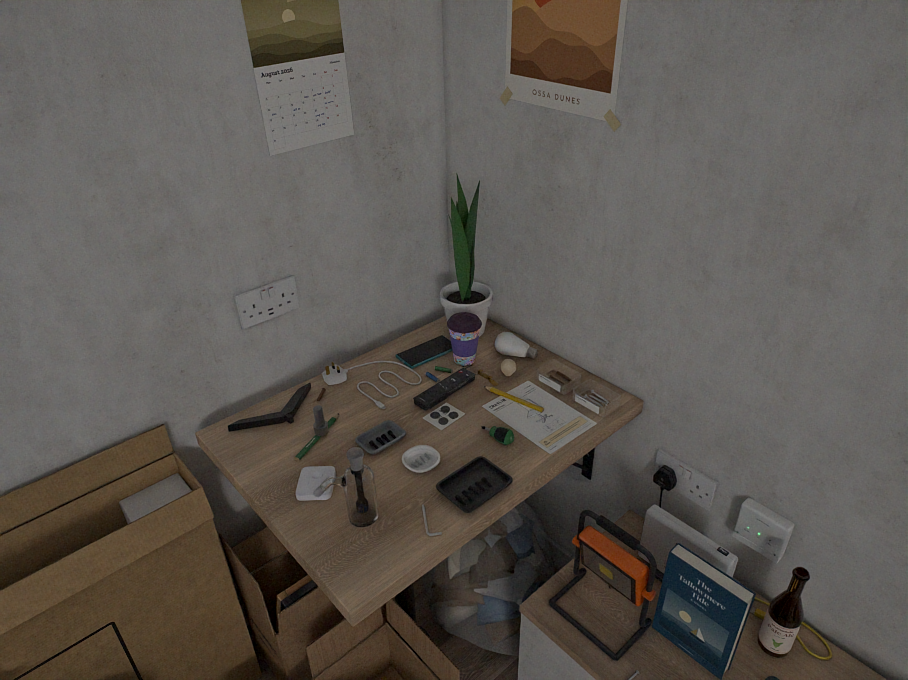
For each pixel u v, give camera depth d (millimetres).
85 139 1119
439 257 1812
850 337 1083
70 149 1109
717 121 1116
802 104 1006
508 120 1475
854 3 908
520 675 1532
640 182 1276
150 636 1414
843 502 1205
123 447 1363
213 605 1504
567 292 1537
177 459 1428
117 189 1184
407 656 1603
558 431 1392
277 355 1568
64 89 1070
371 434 1389
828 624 1331
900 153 934
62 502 1316
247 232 1390
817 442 1199
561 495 1856
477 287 1734
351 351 1725
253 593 1477
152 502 1388
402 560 1117
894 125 927
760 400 1256
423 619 1854
